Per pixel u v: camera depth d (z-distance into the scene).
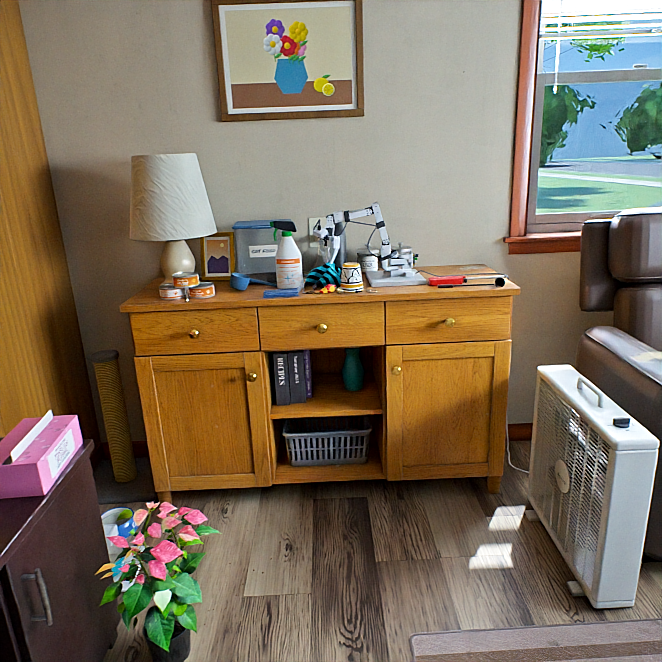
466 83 1.997
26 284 1.863
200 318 1.816
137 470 2.278
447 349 1.865
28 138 1.918
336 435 2.053
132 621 1.565
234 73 1.964
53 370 2.019
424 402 1.931
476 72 1.987
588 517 1.648
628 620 1.493
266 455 1.975
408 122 2.033
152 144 2.040
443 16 1.930
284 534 1.898
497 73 1.989
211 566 1.763
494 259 2.195
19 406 1.788
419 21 1.933
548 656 1.398
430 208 2.130
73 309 2.201
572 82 2.067
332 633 1.498
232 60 1.950
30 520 1.054
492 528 1.883
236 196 2.102
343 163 2.073
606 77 2.063
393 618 1.537
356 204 2.120
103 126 2.018
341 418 2.305
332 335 1.842
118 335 2.261
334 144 2.052
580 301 2.058
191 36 1.934
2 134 1.761
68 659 1.199
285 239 1.862
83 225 2.124
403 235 2.159
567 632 1.465
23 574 1.039
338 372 2.309
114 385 2.086
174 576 1.351
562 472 1.676
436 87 1.999
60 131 2.020
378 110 2.019
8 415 1.725
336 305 1.811
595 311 2.049
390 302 1.811
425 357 1.873
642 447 1.361
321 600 1.610
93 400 2.347
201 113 2.011
